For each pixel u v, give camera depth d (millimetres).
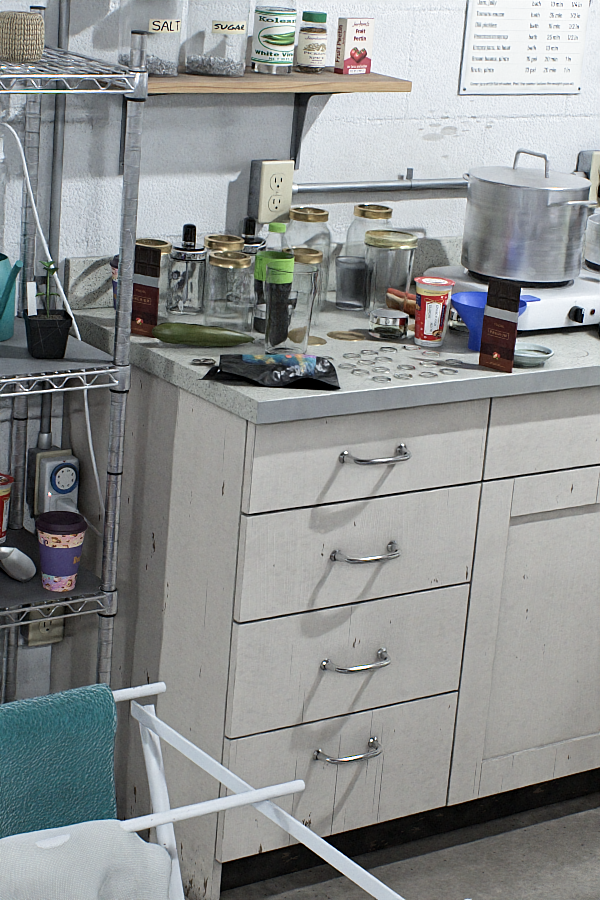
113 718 1795
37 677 3811
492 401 3451
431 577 3485
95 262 3607
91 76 3093
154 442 3425
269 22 3549
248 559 3247
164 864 1628
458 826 3812
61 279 3603
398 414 3341
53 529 3318
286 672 3359
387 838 3714
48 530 3318
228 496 3256
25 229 3481
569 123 4177
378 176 3937
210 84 3426
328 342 3532
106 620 3397
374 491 3358
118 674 3607
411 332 3652
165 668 3472
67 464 3607
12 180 3494
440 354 3503
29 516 3702
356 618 3413
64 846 1549
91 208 3597
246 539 3234
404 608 3469
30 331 3252
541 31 4057
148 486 3456
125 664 3583
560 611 3702
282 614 3319
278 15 3545
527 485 3554
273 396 3172
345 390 3240
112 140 3583
